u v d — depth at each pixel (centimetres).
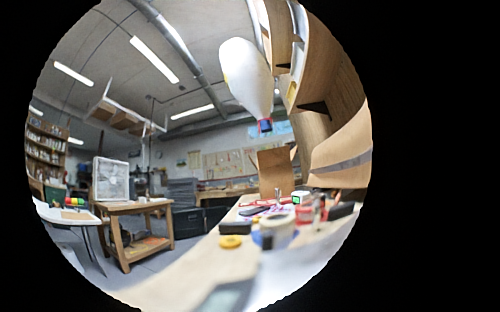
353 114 24.7
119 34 104.6
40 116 164.4
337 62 20.6
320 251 6.4
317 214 18.9
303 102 57.5
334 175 30.4
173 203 344.7
